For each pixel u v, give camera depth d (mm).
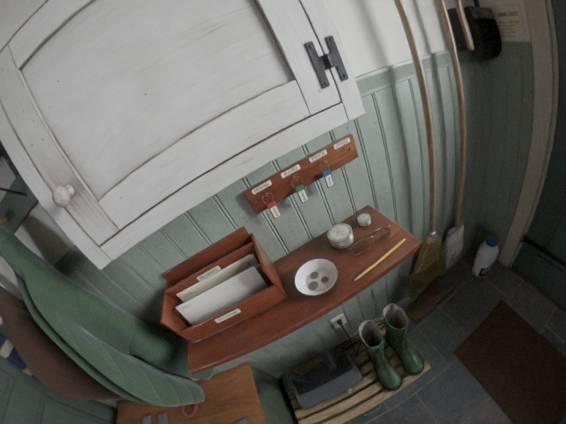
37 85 153
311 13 227
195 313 488
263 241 585
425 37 439
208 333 480
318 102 294
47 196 219
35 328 395
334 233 564
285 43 242
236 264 521
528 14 218
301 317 442
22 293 280
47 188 215
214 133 273
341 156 523
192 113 258
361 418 743
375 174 600
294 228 597
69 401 601
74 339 298
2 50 91
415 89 511
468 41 398
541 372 356
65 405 561
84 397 419
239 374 826
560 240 479
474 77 553
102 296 505
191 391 537
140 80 215
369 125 523
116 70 197
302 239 623
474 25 365
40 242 373
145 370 433
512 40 358
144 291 542
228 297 492
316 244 607
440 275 1132
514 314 676
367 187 612
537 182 548
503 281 855
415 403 679
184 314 483
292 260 598
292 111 290
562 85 256
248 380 787
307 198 529
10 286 366
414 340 951
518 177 663
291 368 1038
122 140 241
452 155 685
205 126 265
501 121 634
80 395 410
